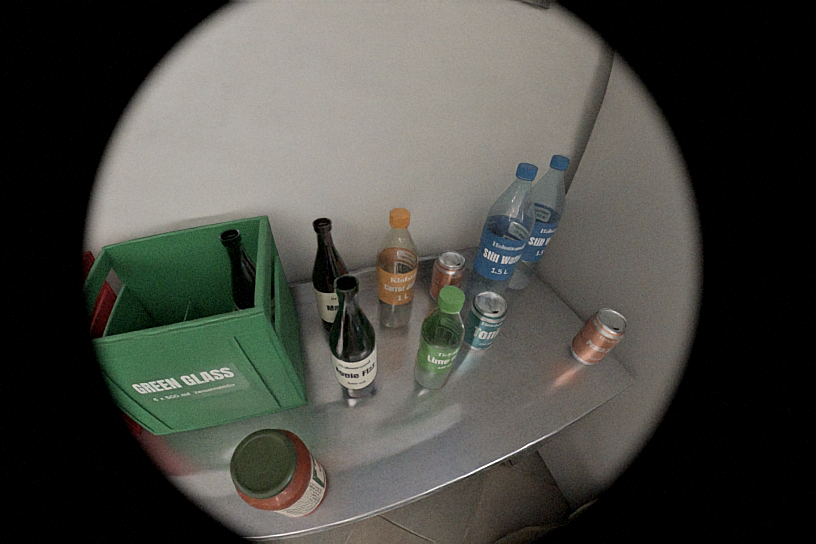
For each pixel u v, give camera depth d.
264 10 0.290
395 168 0.500
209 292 0.459
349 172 0.476
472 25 0.377
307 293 0.588
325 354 0.511
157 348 0.253
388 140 0.462
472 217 0.644
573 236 0.629
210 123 0.356
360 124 0.430
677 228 0.399
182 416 0.352
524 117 0.513
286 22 0.309
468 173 0.559
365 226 0.561
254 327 0.279
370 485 0.353
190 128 0.350
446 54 0.397
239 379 0.335
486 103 0.471
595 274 0.588
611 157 0.497
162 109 0.319
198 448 0.367
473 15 0.367
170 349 0.265
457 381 0.479
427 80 0.416
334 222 0.531
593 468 0.636
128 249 0.359
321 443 0.393
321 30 0.329
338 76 0.374
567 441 0.734
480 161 0.549
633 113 0.426
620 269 0.527
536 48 0.427
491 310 0.461
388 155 0.479
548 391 0.464
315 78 0.366
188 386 0.312
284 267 0.561
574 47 0.440
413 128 0.462
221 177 0.409
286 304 0.439
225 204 0.438
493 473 0.881
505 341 0.545
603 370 0.493
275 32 0.313
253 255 0.443
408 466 0.374
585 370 0.494
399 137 0.464
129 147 0.328
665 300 0.440
